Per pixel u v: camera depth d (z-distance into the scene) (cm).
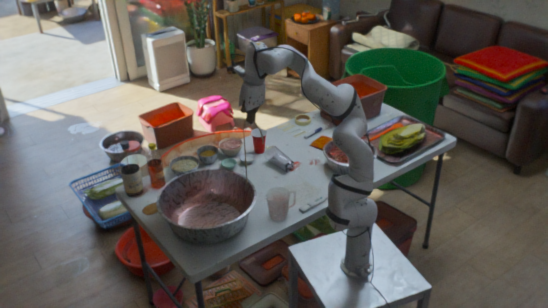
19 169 395.2
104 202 338.5
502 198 351.0
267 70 181.7
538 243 314.4
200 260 204.4
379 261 209.7
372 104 287.9
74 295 290.3
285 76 519.3
